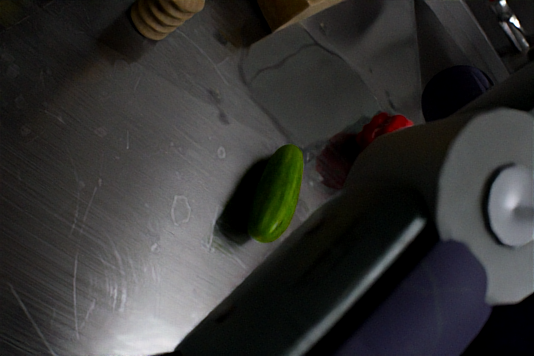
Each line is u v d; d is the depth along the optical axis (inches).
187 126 8.81
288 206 8.81
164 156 8.22
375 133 11.97
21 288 5.80
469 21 25.31
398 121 12.22
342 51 14.03
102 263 6.77
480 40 26.05
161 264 7.49
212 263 8.21
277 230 8.56
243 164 9.53
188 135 8.76
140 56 8.53
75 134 7.12
